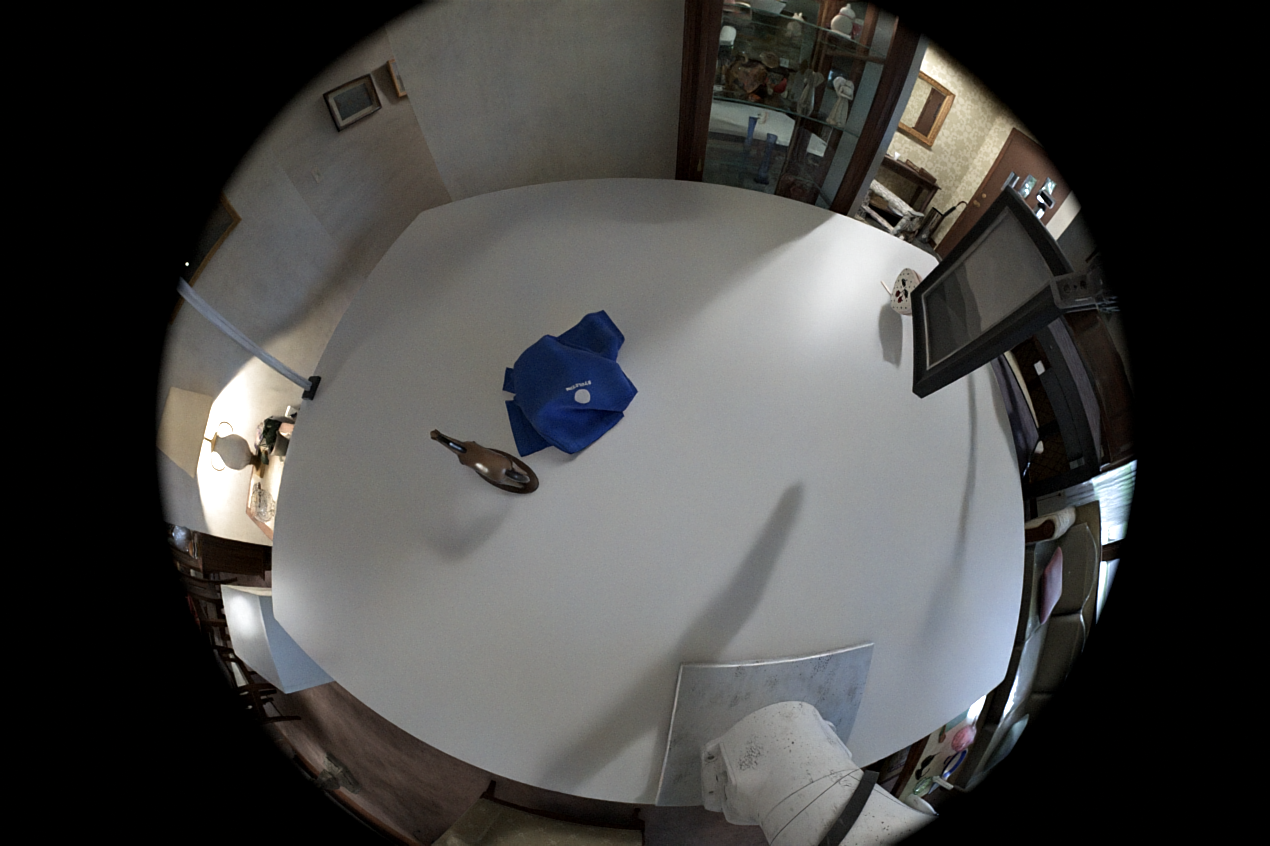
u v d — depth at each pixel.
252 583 0.774
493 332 0.431
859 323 0.442
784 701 0.237
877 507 0.332
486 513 0.336
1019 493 0.315
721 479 0.351
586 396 0.349
